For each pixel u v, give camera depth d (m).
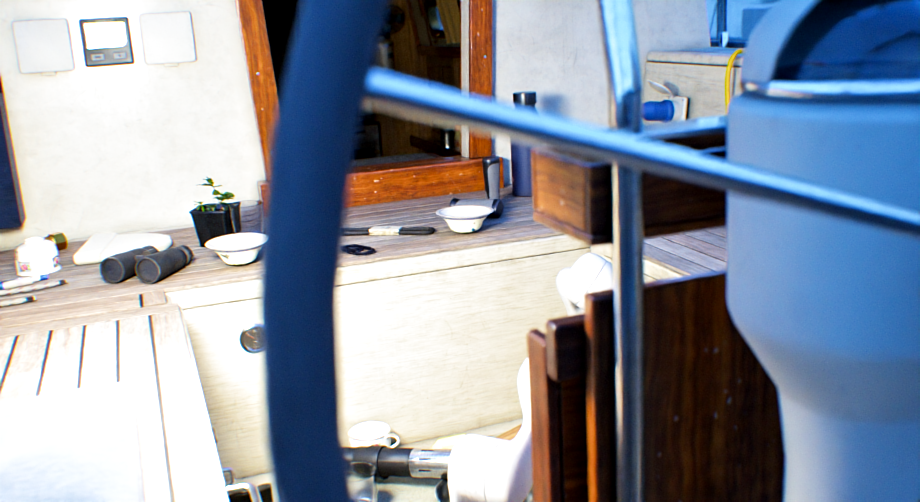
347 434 1.970
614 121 0.682
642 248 0.707
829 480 0.655
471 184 2.571
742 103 0.618
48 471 0.950
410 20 5.546
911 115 0.532
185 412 1.202
